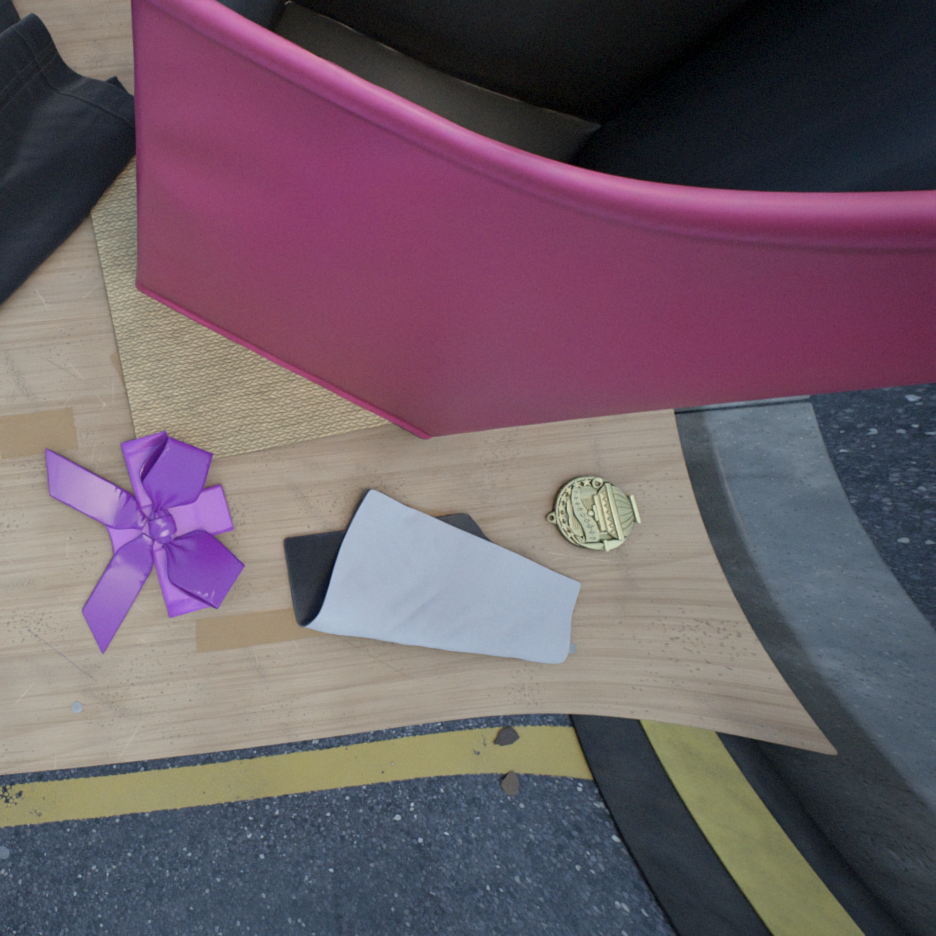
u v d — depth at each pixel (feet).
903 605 3.828
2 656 1.394
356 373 1.209
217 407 1.407
